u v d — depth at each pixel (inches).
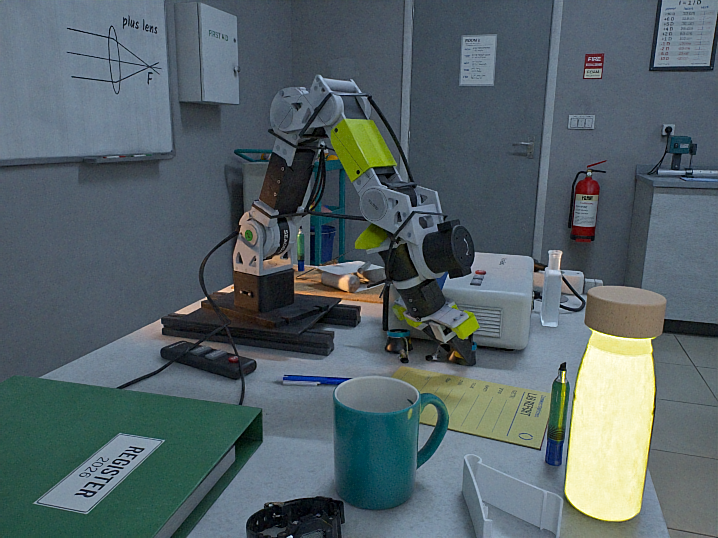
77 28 89.28
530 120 150.46
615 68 142.12
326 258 167.17
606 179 147.97
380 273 49.90
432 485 21.85
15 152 80.52
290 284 38.08
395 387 22.04
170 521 18.66
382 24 156.36
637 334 18.20
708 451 81.01
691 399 97.04
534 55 146.95
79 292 94.95
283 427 25.99
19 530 17.14
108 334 102.35
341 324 39.78
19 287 83.70
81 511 17.95
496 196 157.06
